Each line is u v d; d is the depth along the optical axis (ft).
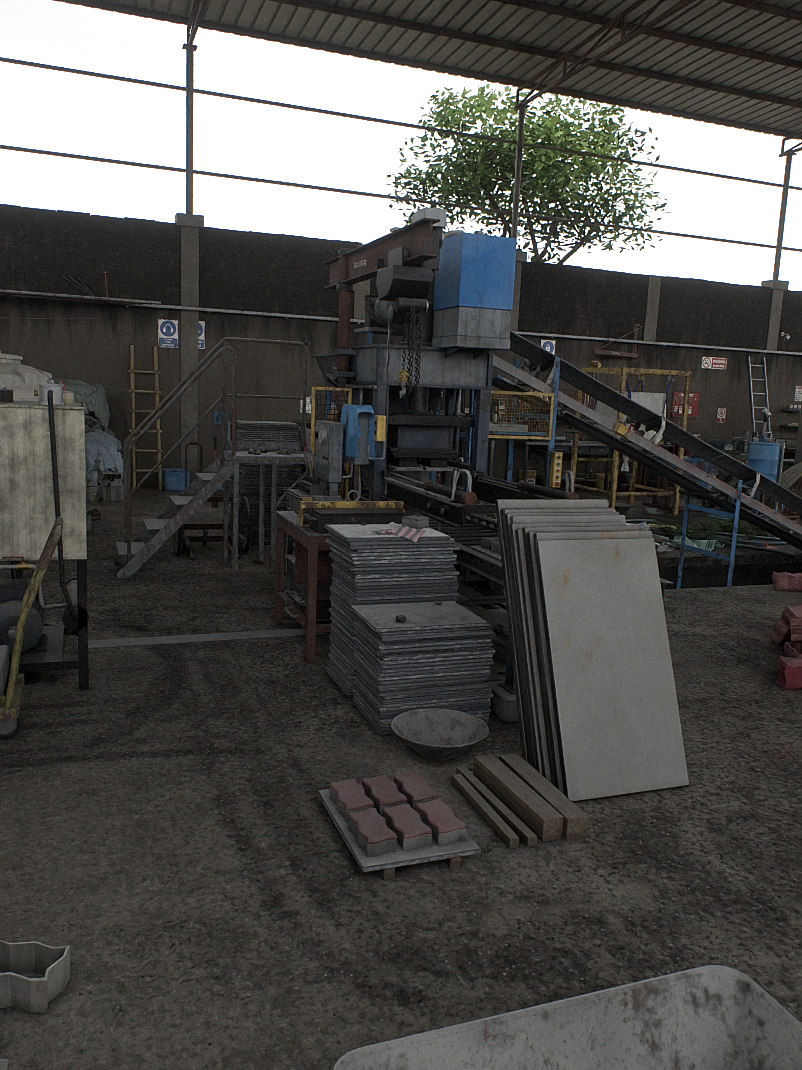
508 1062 4.901
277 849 10.372
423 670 14.015
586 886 9.889
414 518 16.169
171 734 13.579
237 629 19.492
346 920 9.055
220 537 28.919
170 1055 7.141
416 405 21.816
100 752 12.814
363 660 14.554
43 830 10.558
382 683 13.783
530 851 10.591
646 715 12.537
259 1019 7.591
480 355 21.316
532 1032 4.987
